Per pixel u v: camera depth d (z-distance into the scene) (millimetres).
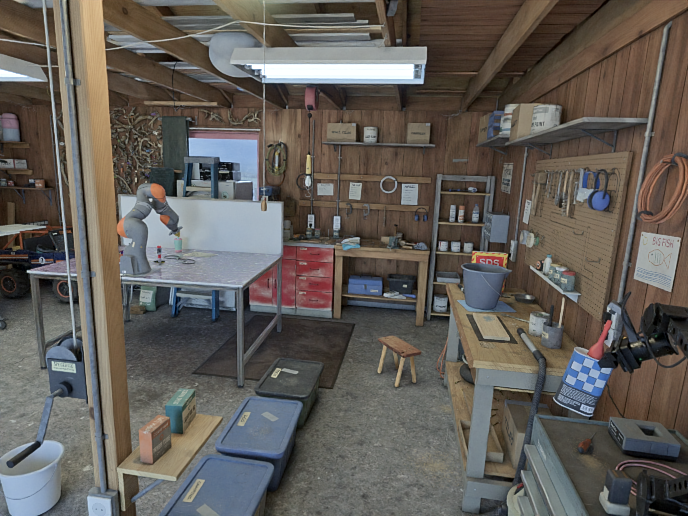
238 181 5493
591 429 1468
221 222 4684
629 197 1940
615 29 2149
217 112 5711
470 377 3286
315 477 2583
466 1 2384
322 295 5300
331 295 5282
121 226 3519
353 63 2625
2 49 3357
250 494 2061
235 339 4588
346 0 2439
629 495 1081
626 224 1950
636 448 1322
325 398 3481
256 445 2426
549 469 1351
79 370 1397
